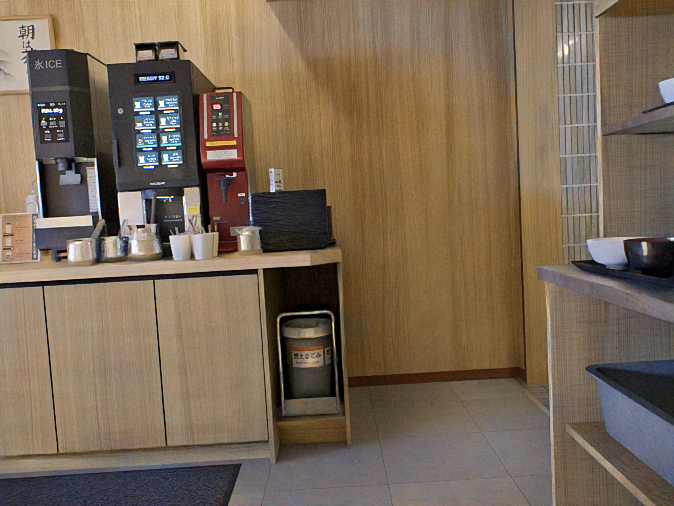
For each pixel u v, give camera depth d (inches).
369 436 106.85
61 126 102.63
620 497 57.19
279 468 95.57
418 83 132.50
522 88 127.08
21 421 96.18
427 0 131.28
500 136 133.58
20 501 88.69
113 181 114.48
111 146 114.46
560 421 56.58
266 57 131.63
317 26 131.32
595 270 48.61
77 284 94.77
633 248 43.12
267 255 96.37
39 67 101.93
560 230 129.32
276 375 106.29
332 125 132.87
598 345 56.12
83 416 96.27
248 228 97.81
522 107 127.36
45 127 102.58
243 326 95.62
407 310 136.03
